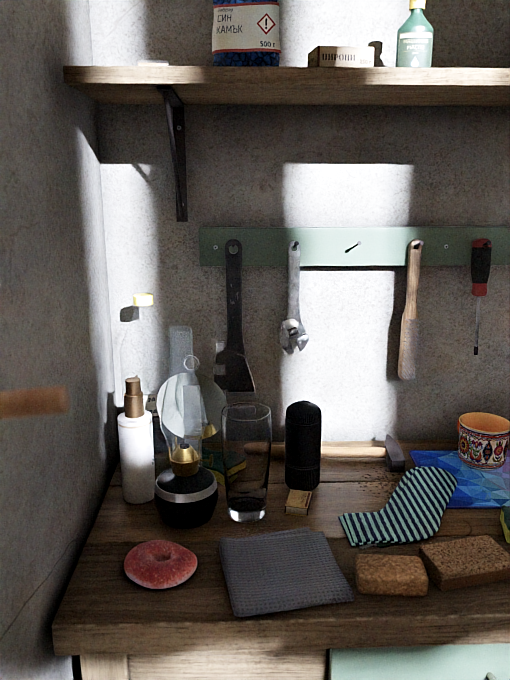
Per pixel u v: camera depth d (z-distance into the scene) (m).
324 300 1.129
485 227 1.067
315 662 0.776
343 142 1.051
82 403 0.913
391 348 1.160
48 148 0.757
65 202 0.831
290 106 1.032
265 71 0.780
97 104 1.020
